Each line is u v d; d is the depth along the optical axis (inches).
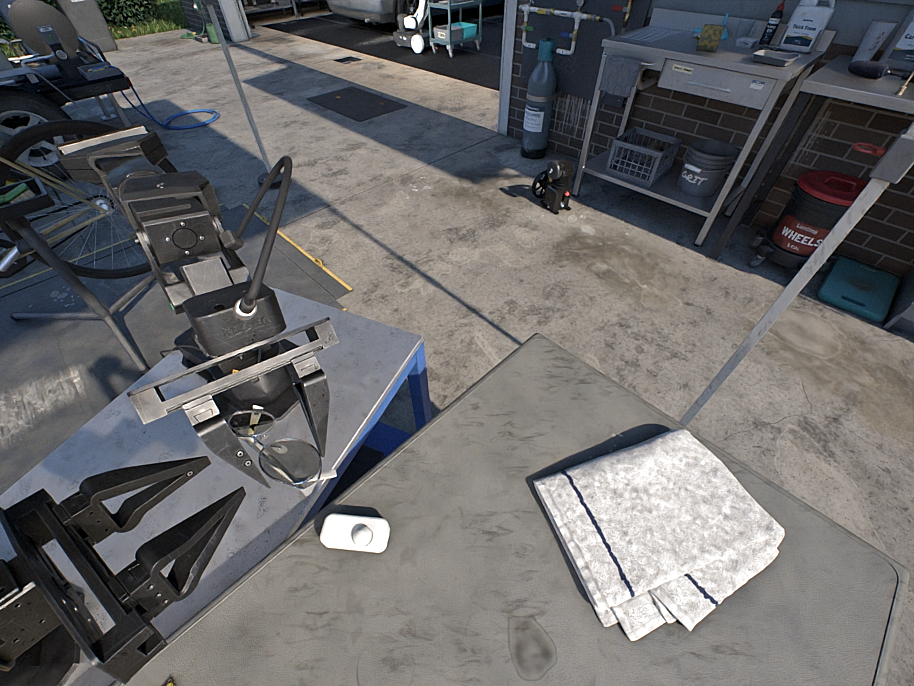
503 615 18.50
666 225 94.42
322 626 18.29
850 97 57.24
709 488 21.00
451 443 24.51
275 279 82.22
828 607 18.46
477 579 19.52
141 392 10.57
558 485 21.76
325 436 13.50
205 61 207.52
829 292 75.33
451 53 200.90
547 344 29.93
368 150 125.94
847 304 73.35
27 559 8.91
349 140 131.69
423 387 37.49
